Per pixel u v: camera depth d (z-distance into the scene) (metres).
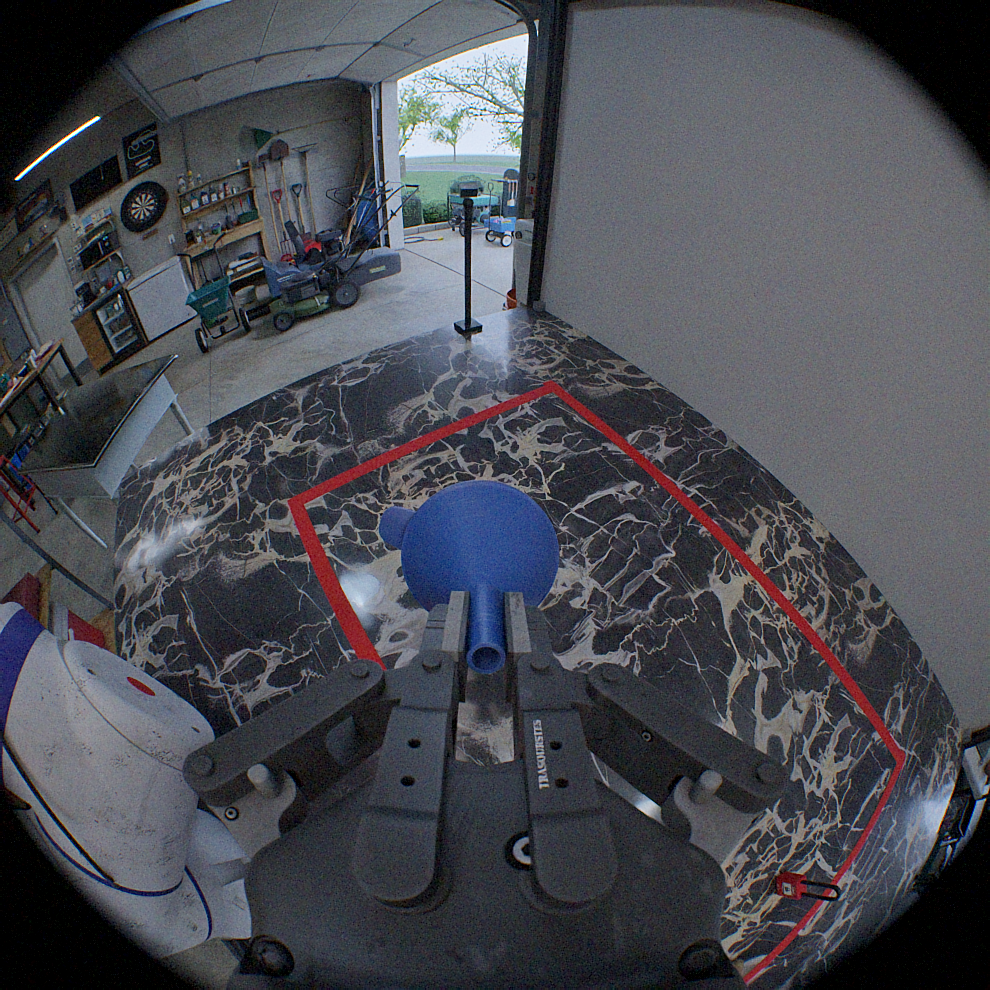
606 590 0.499
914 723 0.277
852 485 0.494
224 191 2.550
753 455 0.690
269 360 2.338
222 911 0.099
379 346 2.415
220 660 0.387
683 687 0.408
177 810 0.115
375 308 2.841
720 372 0.675
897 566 0.428
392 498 0.583
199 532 0.512
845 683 0.374
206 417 1.932
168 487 0.567
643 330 0.795
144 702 0.145
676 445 0.695
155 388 1.084
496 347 0.885
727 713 0.379
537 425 0.706
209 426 0.683
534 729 0.062
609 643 0.451
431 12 0.808
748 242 0.469
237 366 2.310
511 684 0.099
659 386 0.824
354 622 0.451
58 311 1.745
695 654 0.437
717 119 0.342
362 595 0.477
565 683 0.082
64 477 0.740
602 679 0.083
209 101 1.170
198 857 0.139
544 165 0.694
